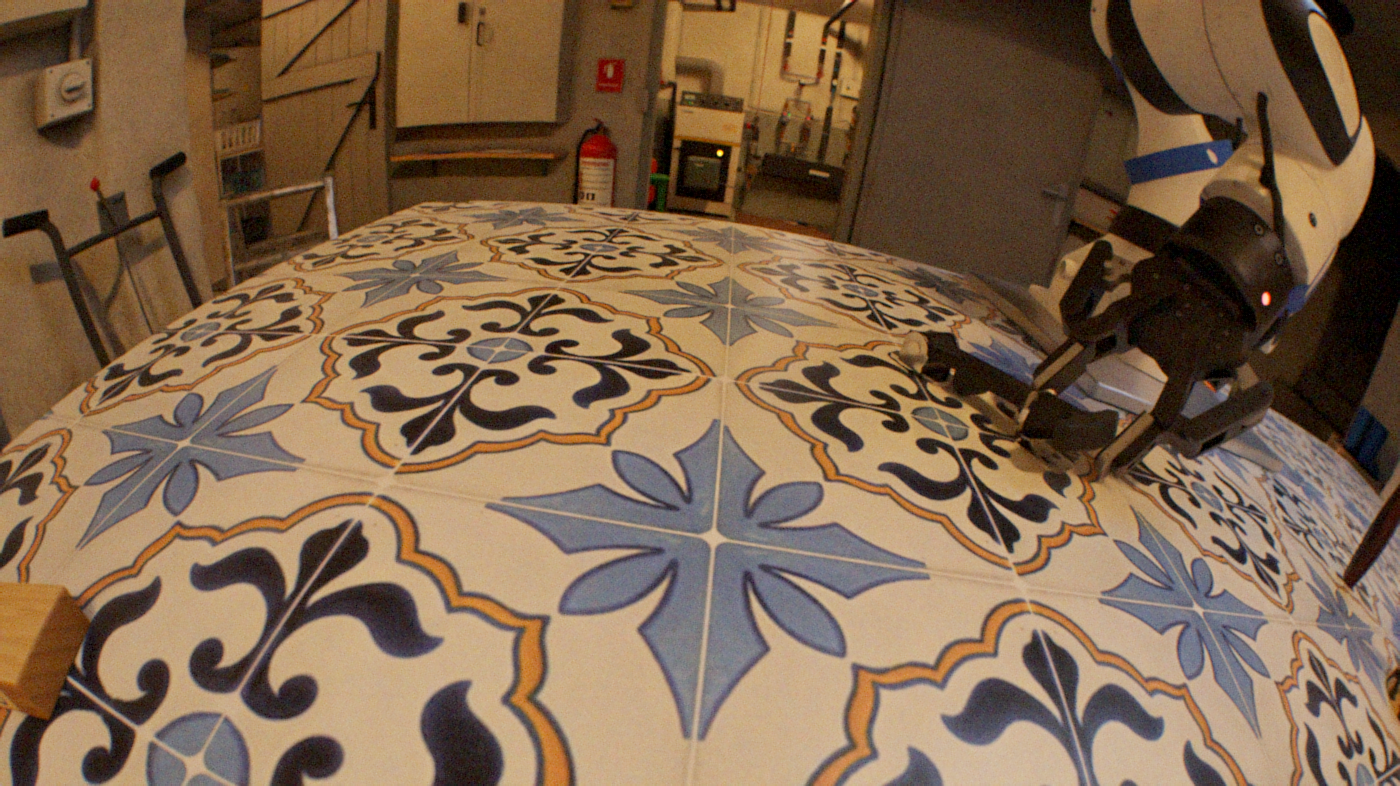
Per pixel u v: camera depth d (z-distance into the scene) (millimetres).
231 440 183
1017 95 1525
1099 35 267
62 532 130
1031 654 138
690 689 125
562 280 349
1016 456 230
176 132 545
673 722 118
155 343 256
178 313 694
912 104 1724
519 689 121
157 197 531
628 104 2040
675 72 4605
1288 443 400
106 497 148
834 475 199
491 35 1709
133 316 606
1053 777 106
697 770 109
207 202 2637
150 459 169
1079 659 136
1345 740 89
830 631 142
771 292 372
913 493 196
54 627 90
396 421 201
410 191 2371
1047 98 1475
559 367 246
